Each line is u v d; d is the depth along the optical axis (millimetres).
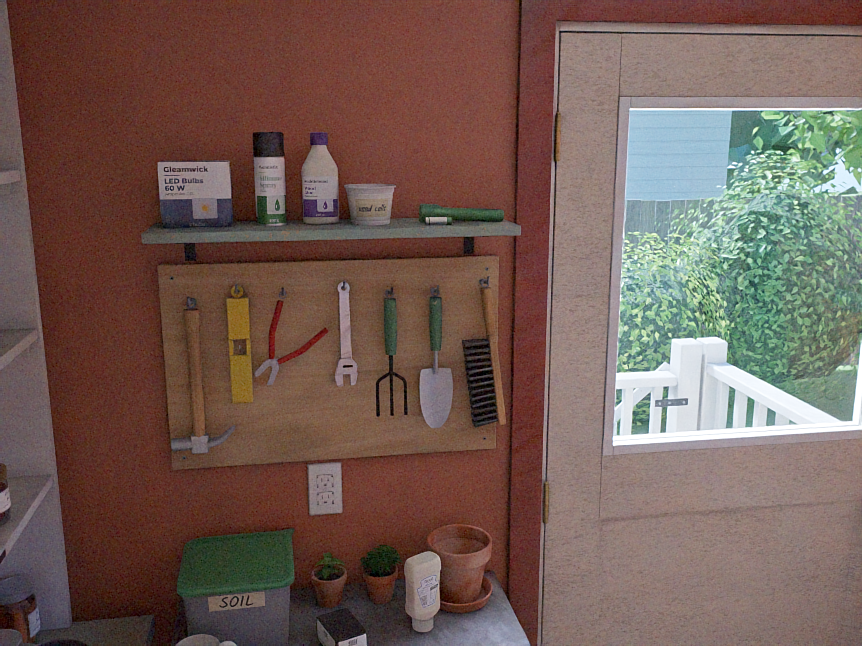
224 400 1662
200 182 1480
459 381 1738
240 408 1671
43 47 1489
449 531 1787
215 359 1642
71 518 1680
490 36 1615
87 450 1656
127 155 1550
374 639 1612
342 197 1633
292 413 1692
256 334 1645
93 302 1597
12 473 1572
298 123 1590
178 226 1489
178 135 1558
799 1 1688
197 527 1728
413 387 1724
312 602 1739
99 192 1556
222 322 1628
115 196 1562
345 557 1799
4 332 1490
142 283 1604
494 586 1798
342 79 1586
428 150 1642
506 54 1628
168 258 1603
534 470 1813
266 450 1699
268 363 1632
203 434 1625
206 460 1682
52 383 1616
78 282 1584
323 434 1712
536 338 1748
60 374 1615
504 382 1775
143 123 1543
